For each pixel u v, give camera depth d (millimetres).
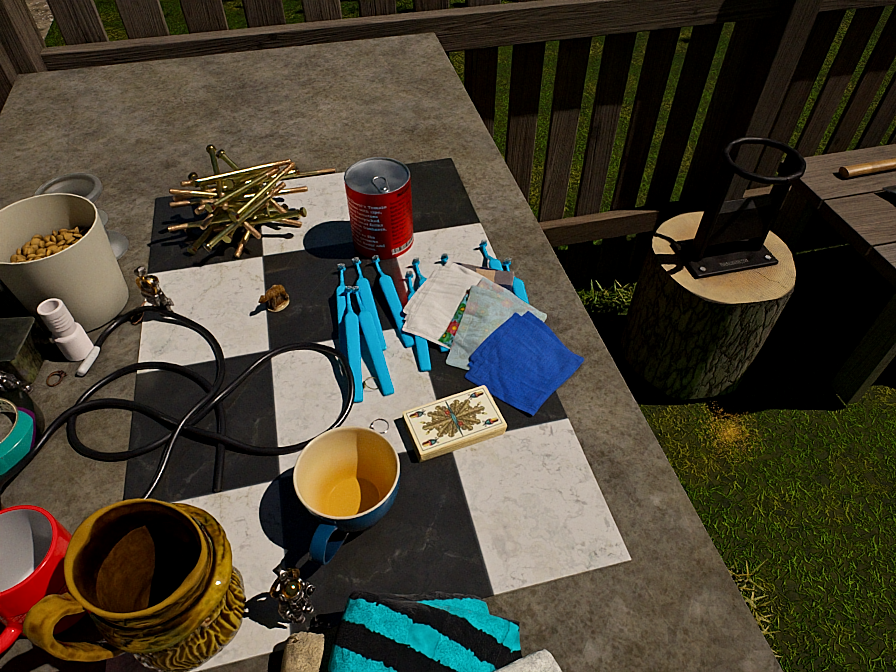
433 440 675
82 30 1322
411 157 1075
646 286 1859
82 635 560
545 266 890
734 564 1585
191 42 1354
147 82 1250
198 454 681
